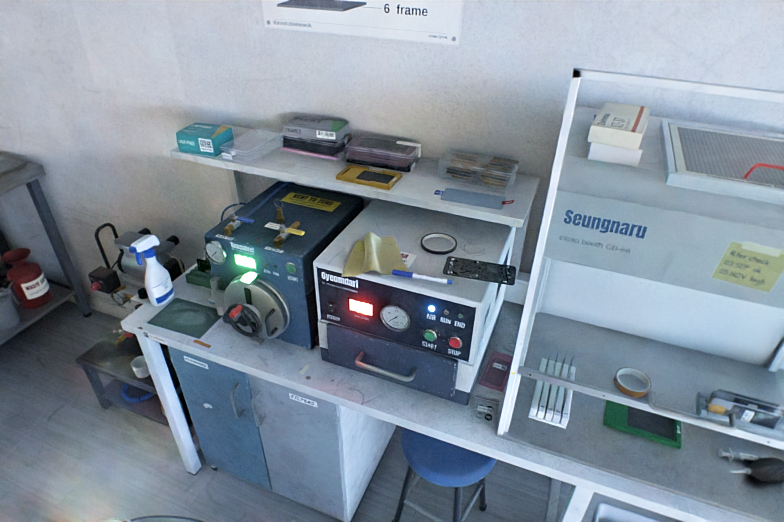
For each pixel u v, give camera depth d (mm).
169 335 1440
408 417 1216
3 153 2319
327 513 1729
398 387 1294
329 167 1426
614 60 1192
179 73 1695
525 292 1548
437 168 1431
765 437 901
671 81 668
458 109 1399
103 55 1780
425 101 1423
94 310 2721
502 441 1163
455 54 1324
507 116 1358
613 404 1230
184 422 1782
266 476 1756
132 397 2097
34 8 1787
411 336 1174
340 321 1240
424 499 1862
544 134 1346
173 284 1640
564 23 1191
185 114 1779
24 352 2449
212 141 1449
